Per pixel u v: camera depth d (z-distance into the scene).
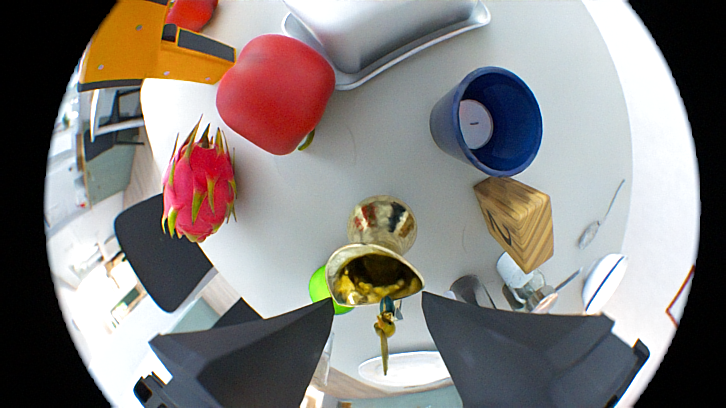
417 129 0.148
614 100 0.081
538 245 0.097
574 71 0.092
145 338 0.206
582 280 0.203
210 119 0.150
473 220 0.174
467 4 0.072
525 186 0.108
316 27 0.070
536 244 0.097
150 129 0.152
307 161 0.164
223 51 0.101
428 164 0.158
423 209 0.173
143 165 0.992
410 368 0.296
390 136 0.152
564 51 0.085
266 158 0.165
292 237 0.196
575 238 0.171
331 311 0.086
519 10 0.080
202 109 0.145
